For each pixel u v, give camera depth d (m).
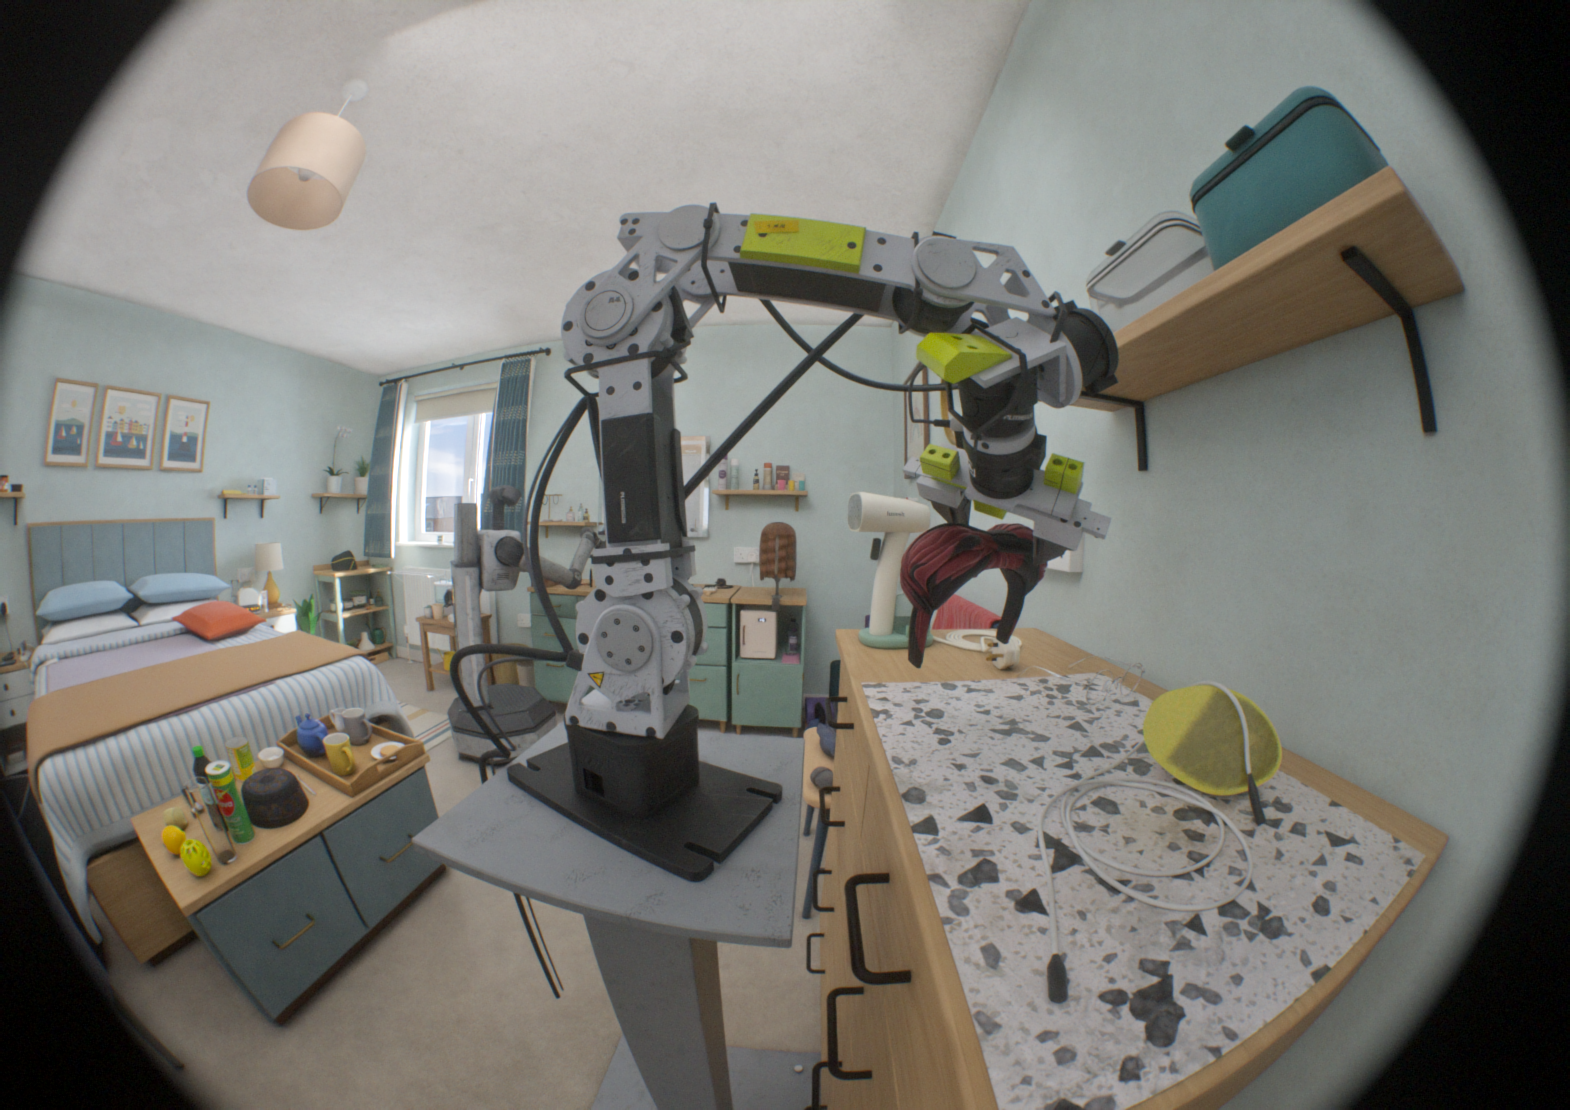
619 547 0.292
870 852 0.414
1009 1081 0.077
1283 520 0.294
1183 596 0.468
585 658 0.298
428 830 0.234
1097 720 0.415
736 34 0.671
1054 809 0.273
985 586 1.237
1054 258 0.738
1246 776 0.205
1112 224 0.522
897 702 0.523
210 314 1.056
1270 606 0.310
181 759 0.398
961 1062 0.094
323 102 0.444
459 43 0.498
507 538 1.757
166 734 0.377
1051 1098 0.061
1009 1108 0.064
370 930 0.621
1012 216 0.881
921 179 1.240
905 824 0.284
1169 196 0.369
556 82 0.752
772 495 2.646
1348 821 0.110
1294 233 0.126
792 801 0.342
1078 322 0.272
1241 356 0.310
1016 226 0.873
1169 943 0.117
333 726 0.976
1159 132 0.327
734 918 0.209
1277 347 0.259
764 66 0.789
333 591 2.538
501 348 2.761
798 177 1.296
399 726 1.347
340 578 2.617
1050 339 0.264
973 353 0.259
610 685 0.298
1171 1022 0.071
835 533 2.689
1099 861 0.203
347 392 2.539
